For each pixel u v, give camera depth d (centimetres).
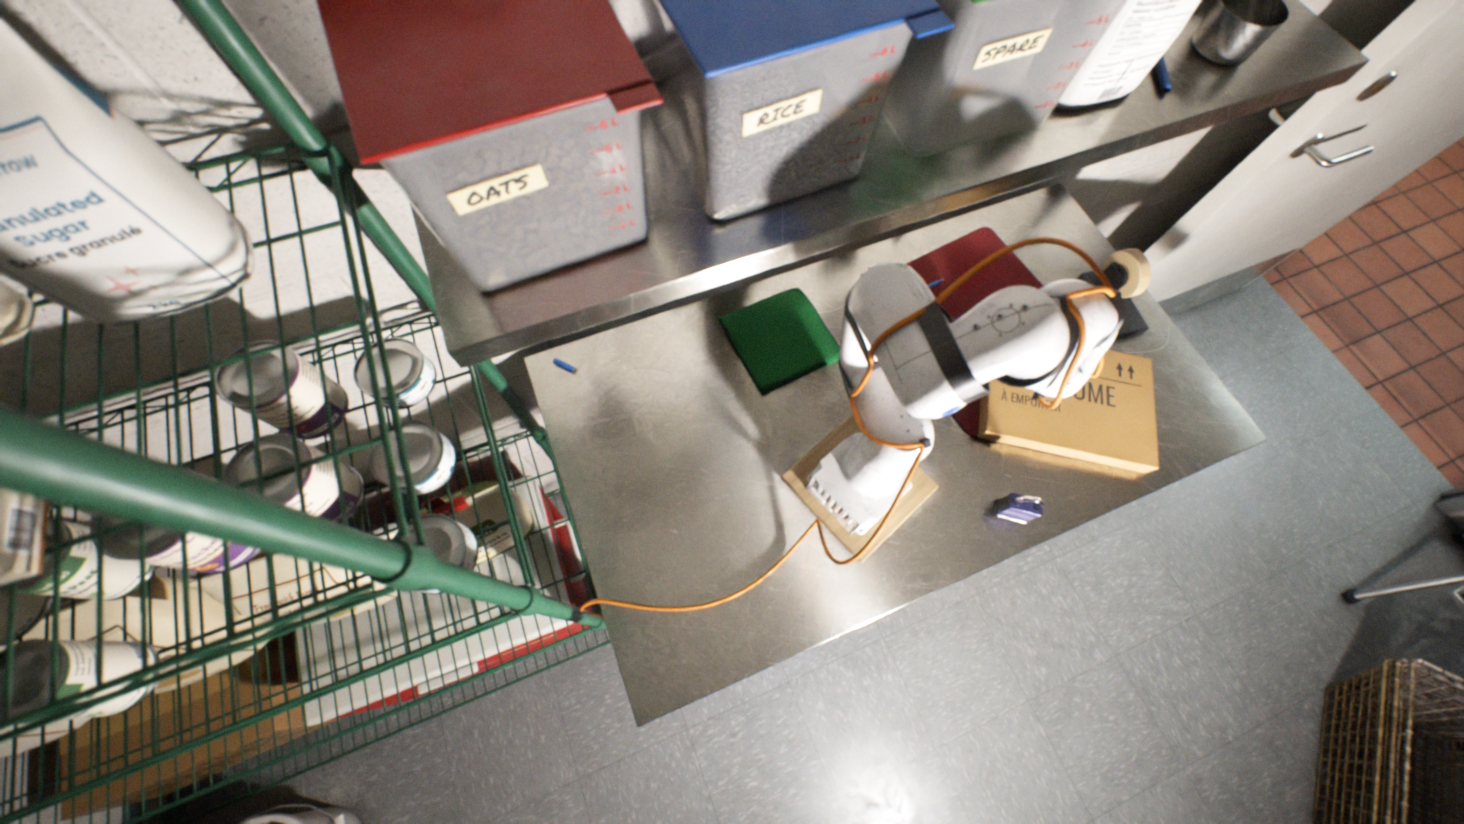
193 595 98.2
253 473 65.8
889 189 66.3
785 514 99.4
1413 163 166.2
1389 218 246.7
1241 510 193.5
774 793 157.6
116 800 122.5
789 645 91.3
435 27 45.6
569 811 154.5
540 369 108.7
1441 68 113.8
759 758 160.7
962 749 163.2
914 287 59.0
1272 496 195.8
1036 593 180.7
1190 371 113.2
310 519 32.8
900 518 98.0
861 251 122.0
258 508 28.9
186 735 125.3
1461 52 110.8
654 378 108.7
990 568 183.3
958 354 54.2
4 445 18.5
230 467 65.9
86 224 40.9
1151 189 159.5
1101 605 180.0
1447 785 163.7
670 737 162.0
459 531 70.8
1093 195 148.7
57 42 47.7
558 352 110.2
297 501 66.0
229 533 27.8
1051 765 162.4
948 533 99.0
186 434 95.1
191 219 45.3
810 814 156.0
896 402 75.4
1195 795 160.7
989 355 53.1
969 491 102.1
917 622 176.2
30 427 19.3
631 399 106.9
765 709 165.5
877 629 175.0
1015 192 131.6
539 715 163.1
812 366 109.6
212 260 47.8
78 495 21.2
